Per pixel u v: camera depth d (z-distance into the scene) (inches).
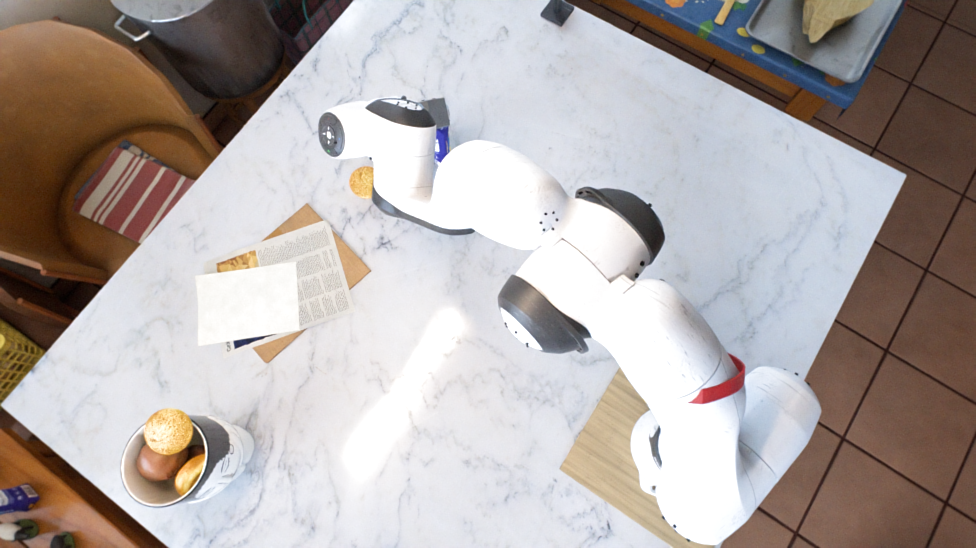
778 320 44.15
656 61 51.35
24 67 55.02
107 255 61.60
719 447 25.09
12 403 43.98
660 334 22.37
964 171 80.58
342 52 52.61
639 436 40.32
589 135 49.35
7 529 42.89
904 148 81.89
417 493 41.23
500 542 40.12
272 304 45.51
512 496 40.98
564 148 49.05
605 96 50.44
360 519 40.82
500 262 46.19
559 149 49.03
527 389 43.17
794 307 44.42
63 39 53.93
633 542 39.87
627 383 42.68
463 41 52.58
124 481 34.29
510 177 24.38
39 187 61.64
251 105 70.41
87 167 64.84
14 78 55.21
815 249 45.75
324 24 81.36
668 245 46.20
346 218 47.72
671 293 23.05
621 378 42.80
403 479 41.53
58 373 44.57
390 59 52.23
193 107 80.55
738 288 44.99
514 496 40.98
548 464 41.55
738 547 67.36
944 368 72.72
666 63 51.25
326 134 34.02
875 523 67.71
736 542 67.53
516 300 24.15
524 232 24.29
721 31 53.30
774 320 44.16
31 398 44.05
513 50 52.13
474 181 25.41
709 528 26.14
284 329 44.88
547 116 50.02
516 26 52.90
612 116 49.83
